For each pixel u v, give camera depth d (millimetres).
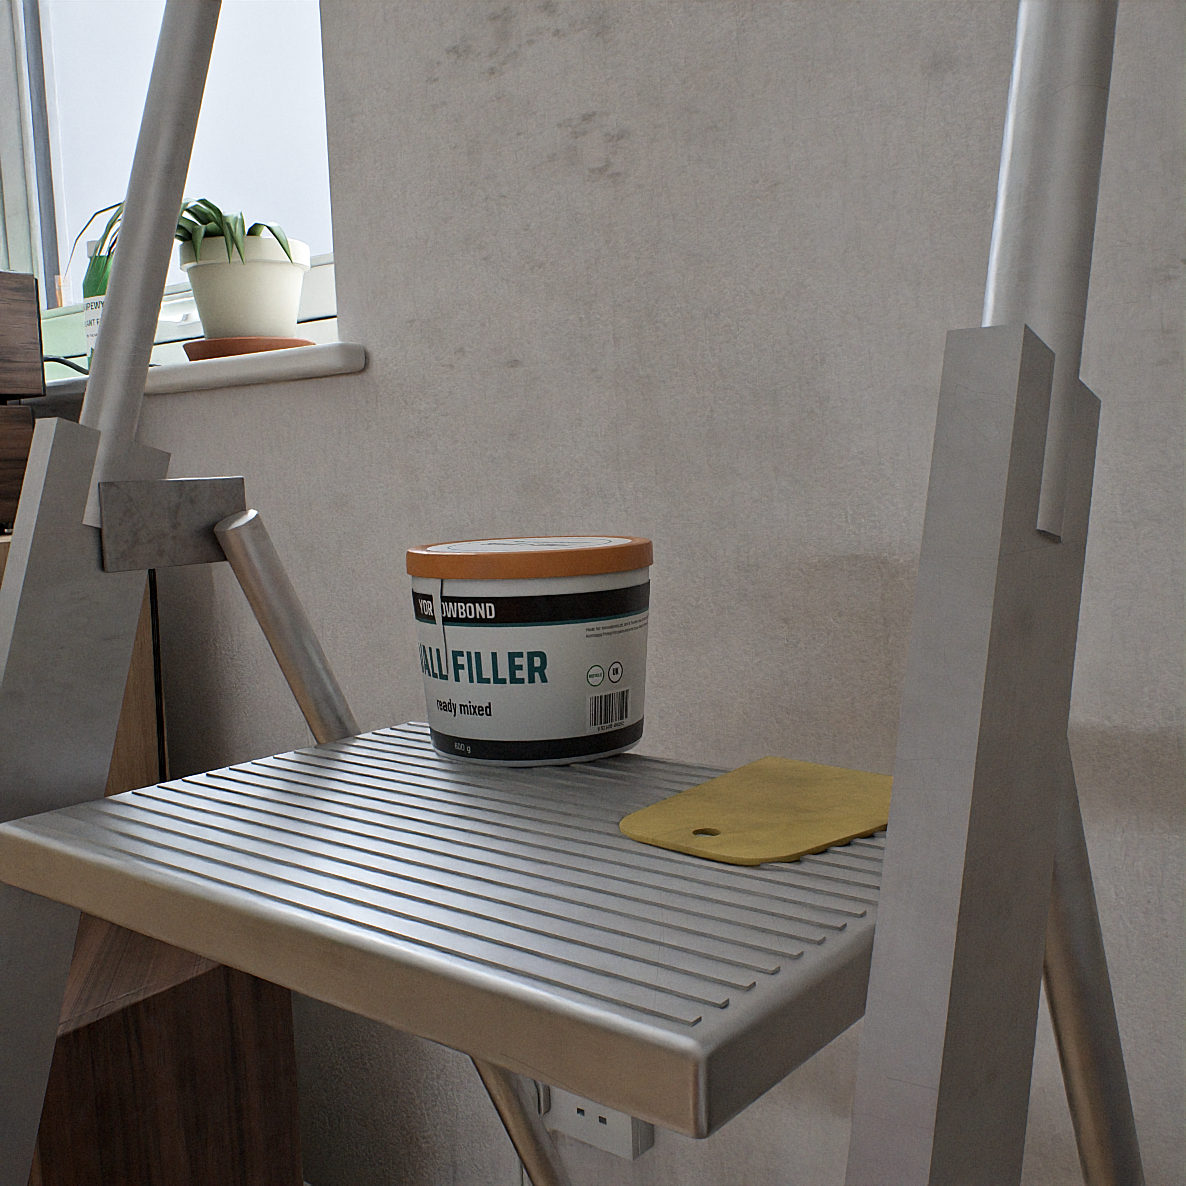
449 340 1040
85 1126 872
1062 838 401
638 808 479
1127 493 718
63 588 546
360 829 461
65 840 464
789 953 332
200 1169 957
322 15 1095
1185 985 726
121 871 434
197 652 1315
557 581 534
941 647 277
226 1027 974
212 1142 966
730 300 868
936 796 271
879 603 822
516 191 978
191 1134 949
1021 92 310
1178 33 677
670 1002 308
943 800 270
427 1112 1161
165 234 575
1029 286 298
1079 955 422
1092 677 741
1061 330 296
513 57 966
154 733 1229
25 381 1234
